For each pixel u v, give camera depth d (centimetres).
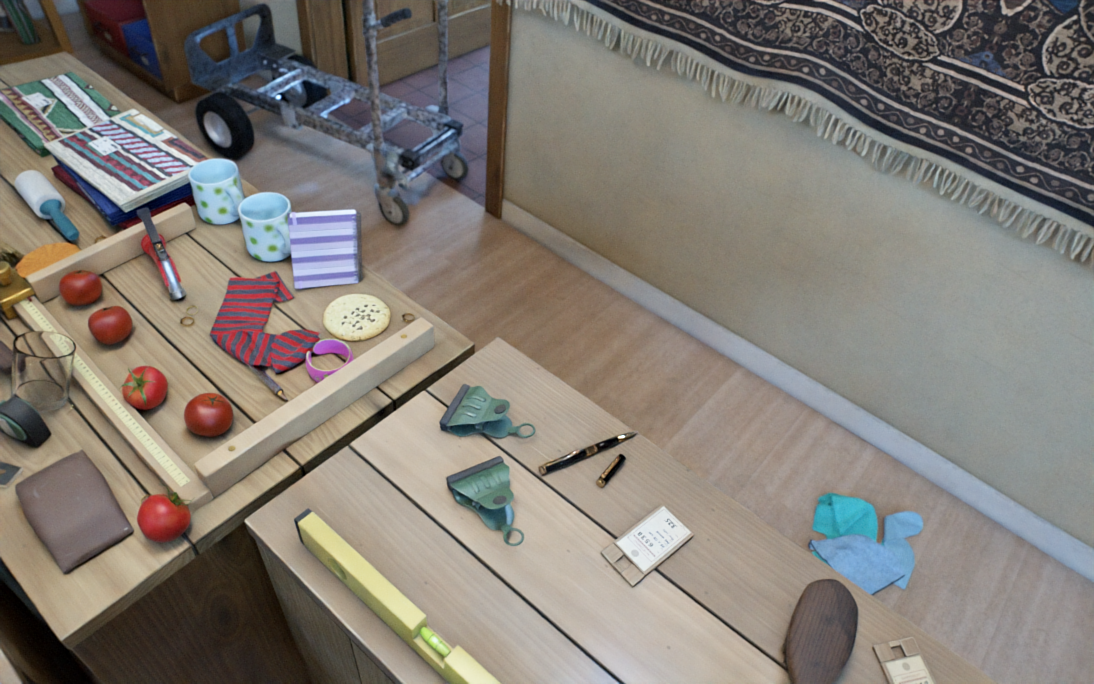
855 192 187.6
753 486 208.5
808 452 218.9
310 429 107.4
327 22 307.2
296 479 104.2
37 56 342.4
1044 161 150.3
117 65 346.9
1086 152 144.9
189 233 136.6
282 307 125.2
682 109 208.8
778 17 172.5
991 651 179.1
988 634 182.3
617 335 246.3
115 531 92.3
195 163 139.2
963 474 206.4
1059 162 148.8
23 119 155.1
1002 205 160.7
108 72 341.5
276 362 115.3
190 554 94.4
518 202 275.1
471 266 264.5
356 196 287.5
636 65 211.3
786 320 222.2
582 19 215.3
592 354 239.1
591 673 83.3
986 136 154.9
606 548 93.7
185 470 98.8
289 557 89.7
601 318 251.5
